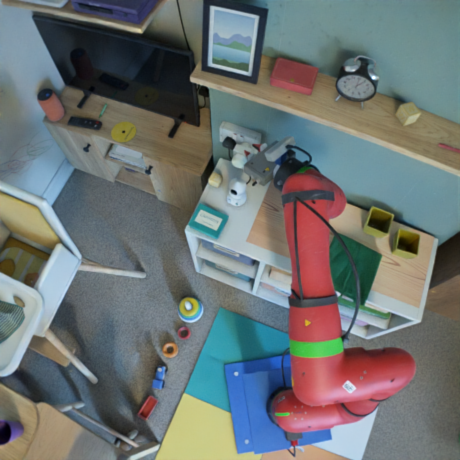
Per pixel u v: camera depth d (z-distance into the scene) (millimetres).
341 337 854
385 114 934
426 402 1770
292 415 1147
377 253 1394
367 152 1193
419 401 1773
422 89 890
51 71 1746
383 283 1365
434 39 756
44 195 2063
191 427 1737
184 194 1909
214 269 1956
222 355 1861
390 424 1737
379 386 837
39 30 1460
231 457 1687
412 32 766
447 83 840
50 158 2011
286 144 1011
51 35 1465
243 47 892
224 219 1427
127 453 1311
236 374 1807
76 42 1454
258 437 1346
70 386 1802
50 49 1558
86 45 1451
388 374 835
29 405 1099
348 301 1570
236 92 963
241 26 849
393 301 1341
